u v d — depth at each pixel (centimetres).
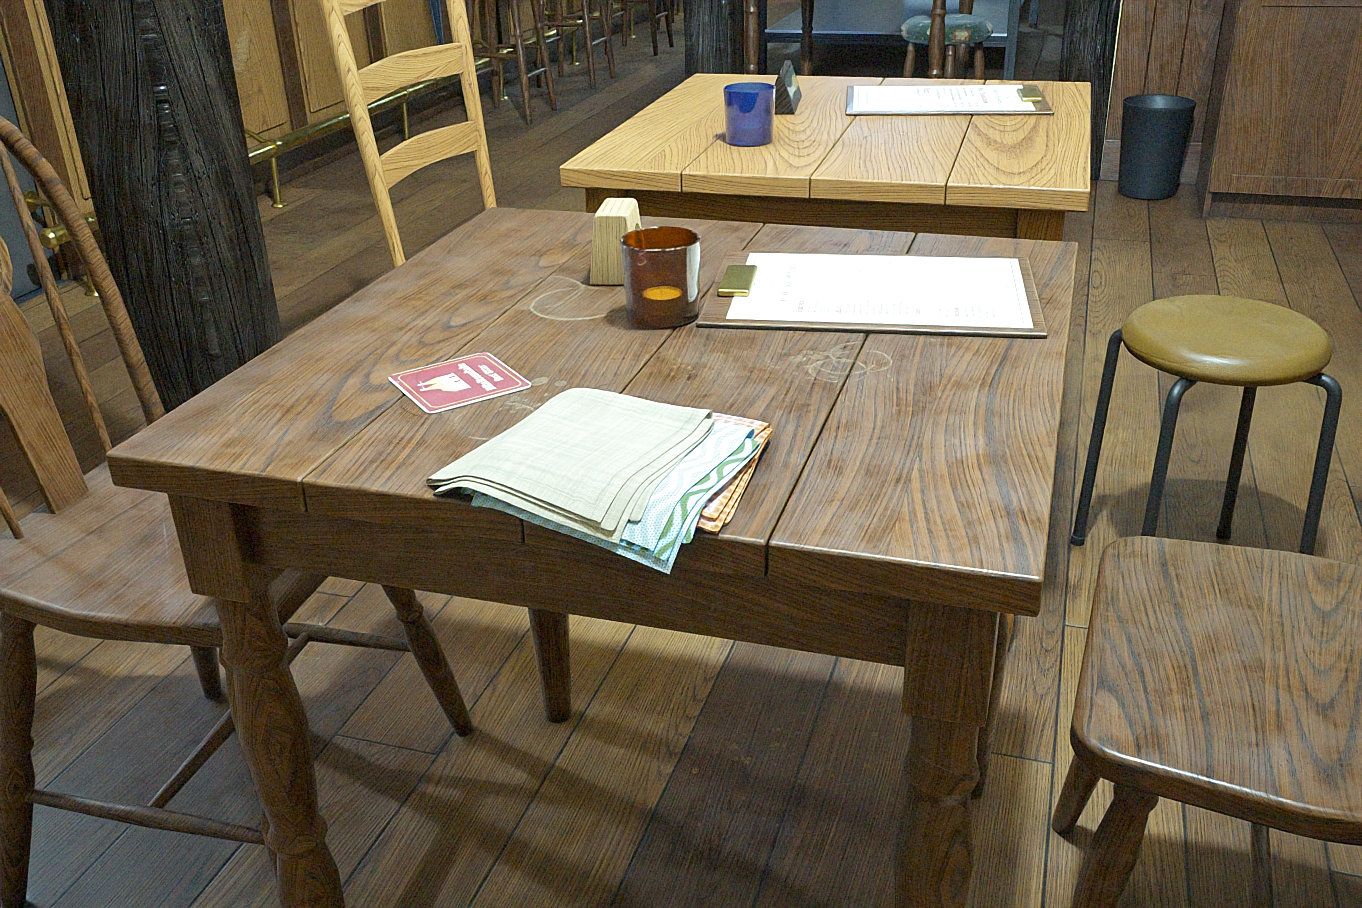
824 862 155.8
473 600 210.8
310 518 98.6
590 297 124.1
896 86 211.1
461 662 195.3
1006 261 128.3
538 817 164.4
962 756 88.9
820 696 185.1
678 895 151.8
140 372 159.3
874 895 150.8
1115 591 125.9
